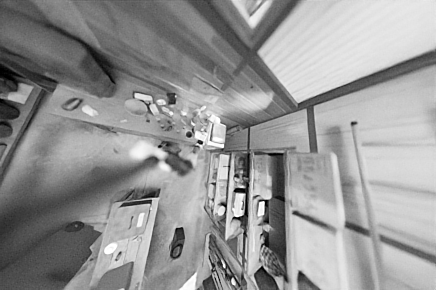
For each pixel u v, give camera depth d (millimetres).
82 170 1183
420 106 550
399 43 524
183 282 1699
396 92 618
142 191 1494
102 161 1285
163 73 798
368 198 589
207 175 2180
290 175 736
